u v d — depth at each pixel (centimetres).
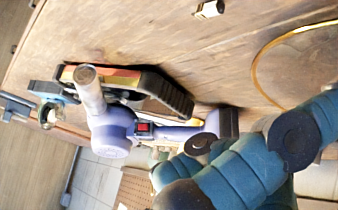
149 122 58.9
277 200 9.9
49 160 239.0
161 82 49.7
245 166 9.0
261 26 31.0
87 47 49.9
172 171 13.1
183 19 34.2
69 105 106.1
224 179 9.0
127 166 174.7
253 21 30.6
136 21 37.4
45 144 238.5
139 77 50.1
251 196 8.9
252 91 48.6
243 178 8.9
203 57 42.1
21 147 229.6
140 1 32.9
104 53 50.4
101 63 55.5
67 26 43.9
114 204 168.4
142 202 145.7
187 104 56.8
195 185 9.1
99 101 51.9
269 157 9.0
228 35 34.7
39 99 112.6
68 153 246.4
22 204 226.0
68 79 57.4
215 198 8.8
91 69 48.2
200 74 48.1
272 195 10.1
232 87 49.5
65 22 42.8
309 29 24.3
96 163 214.8
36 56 62.1
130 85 50.5
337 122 9.5
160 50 43.6
